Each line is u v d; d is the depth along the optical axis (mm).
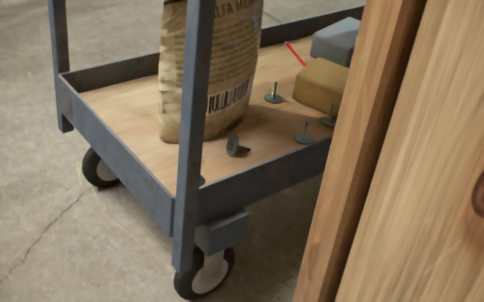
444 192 391
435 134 383
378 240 454
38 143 1389
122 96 1156
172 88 974
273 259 1176
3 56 1695
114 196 1271
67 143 1402
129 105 1133
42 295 1042
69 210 1221
